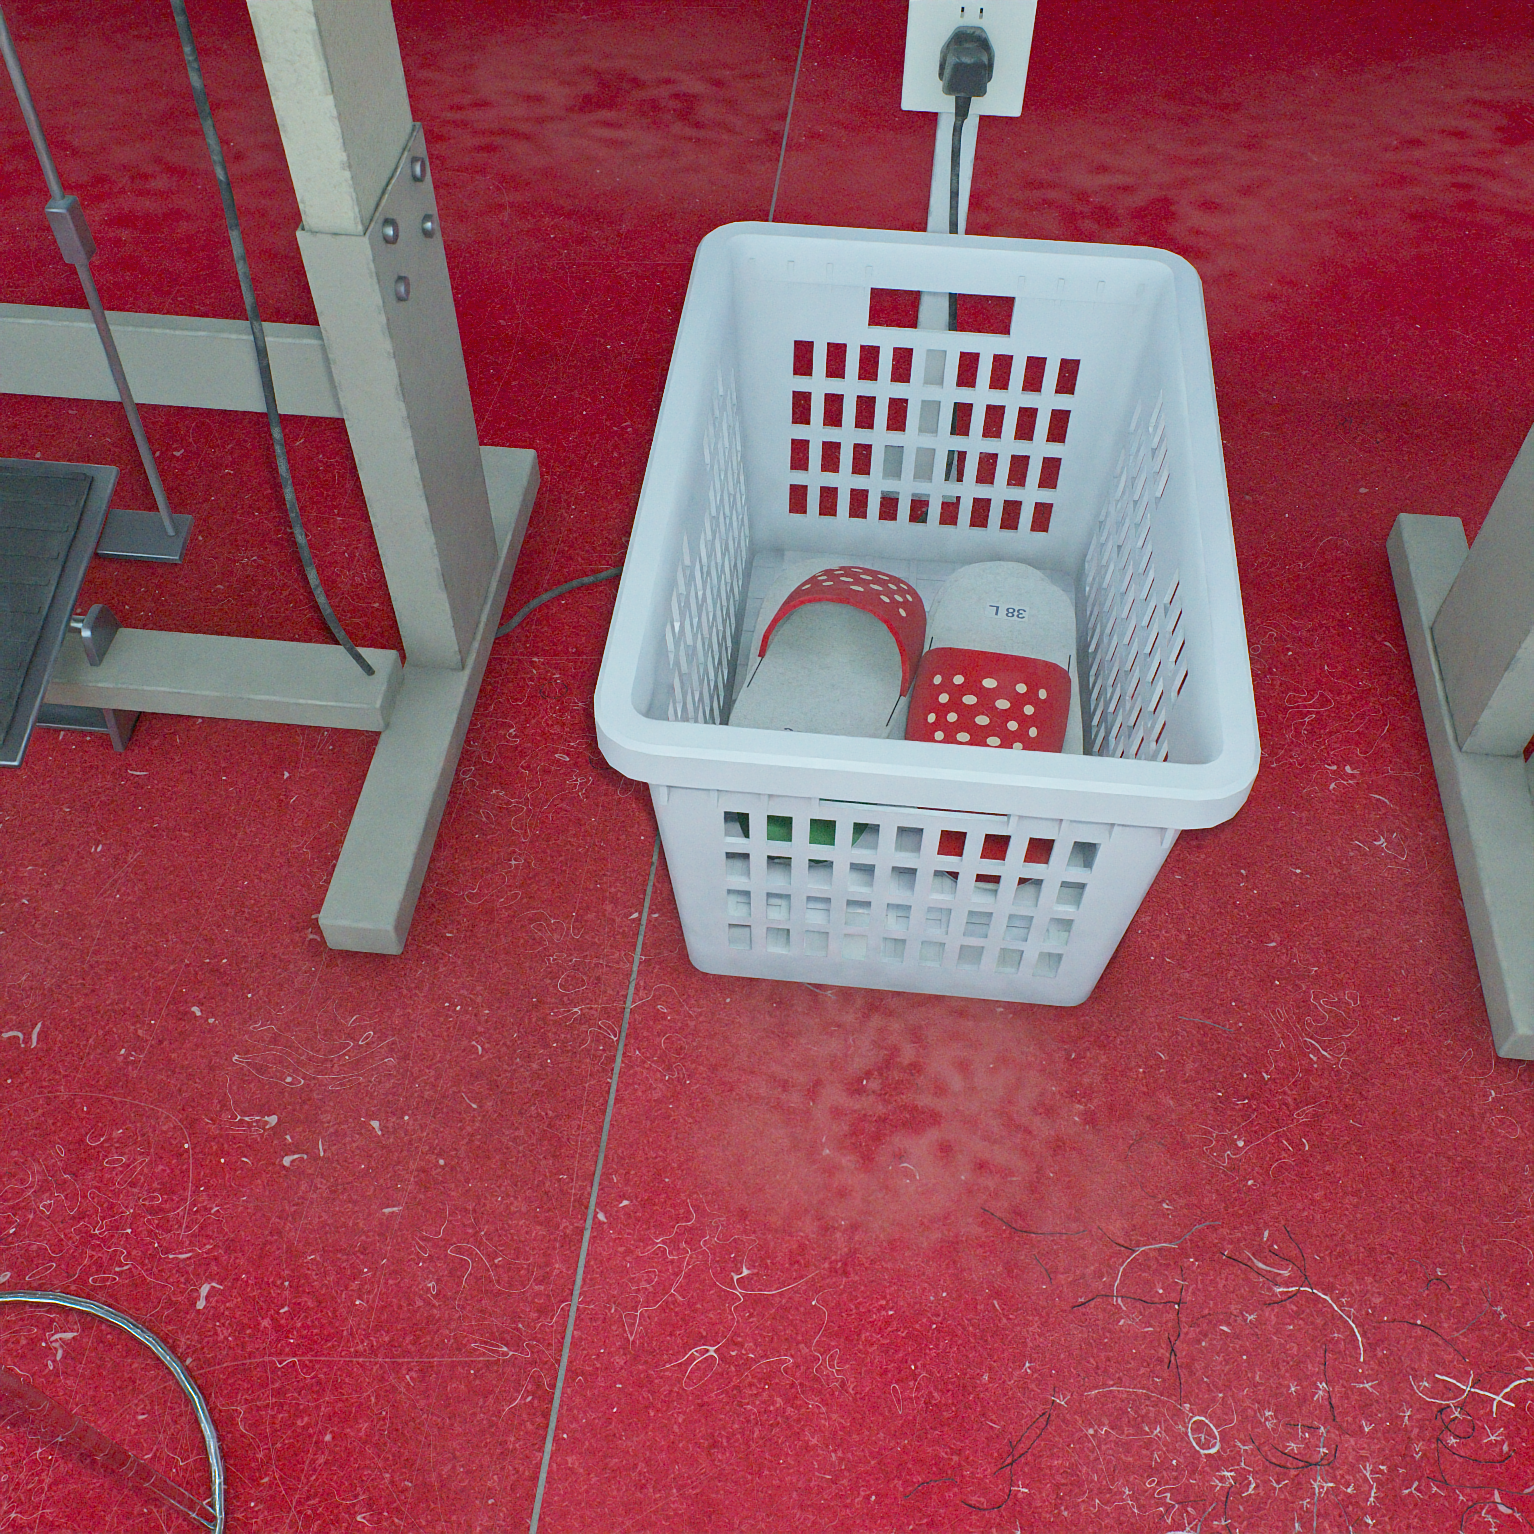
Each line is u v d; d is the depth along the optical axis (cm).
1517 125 182.7
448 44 192.5
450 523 113.1
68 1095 102.7
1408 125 182.5
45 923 111.1
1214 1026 106.8
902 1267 96.0
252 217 168.1
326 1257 96.0
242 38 192.9
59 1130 101.1
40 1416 68.2
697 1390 91.2
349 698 114.4
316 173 88.2
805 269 115.5
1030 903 97.0
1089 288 114.4
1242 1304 94.7
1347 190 173.6
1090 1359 92.6
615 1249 96.5
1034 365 153.2
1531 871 109.3
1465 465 144.3
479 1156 100.3
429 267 102.9
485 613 124.3
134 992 107.6
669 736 83.9
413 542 109.9
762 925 102.4
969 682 109.7
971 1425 90.1
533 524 138.0
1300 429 147.3
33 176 172.6
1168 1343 93.2
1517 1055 103.6
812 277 115.9
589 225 167.8
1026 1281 95.5
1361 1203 98.9
